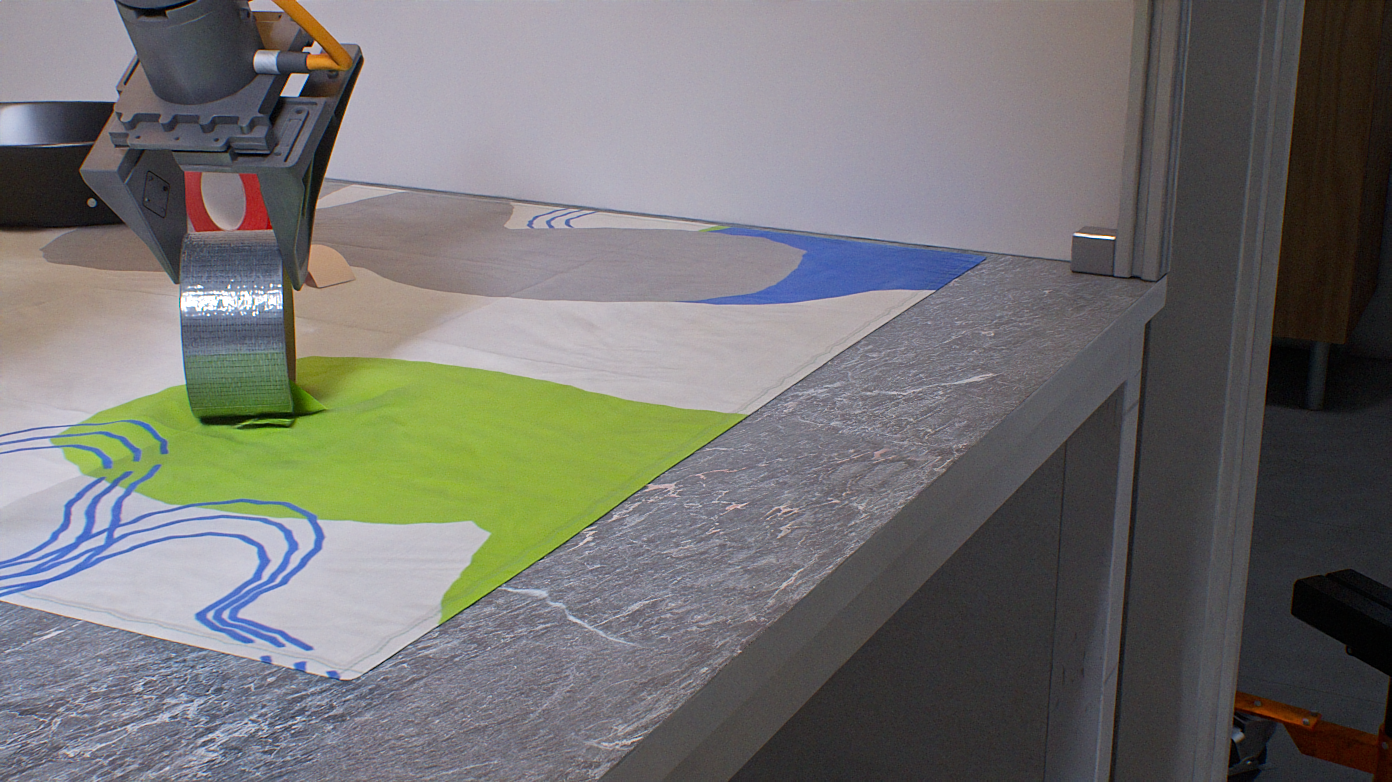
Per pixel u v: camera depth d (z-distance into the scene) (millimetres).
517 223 1396
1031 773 1764
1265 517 2916
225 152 865
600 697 657
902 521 836
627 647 696
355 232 1365
